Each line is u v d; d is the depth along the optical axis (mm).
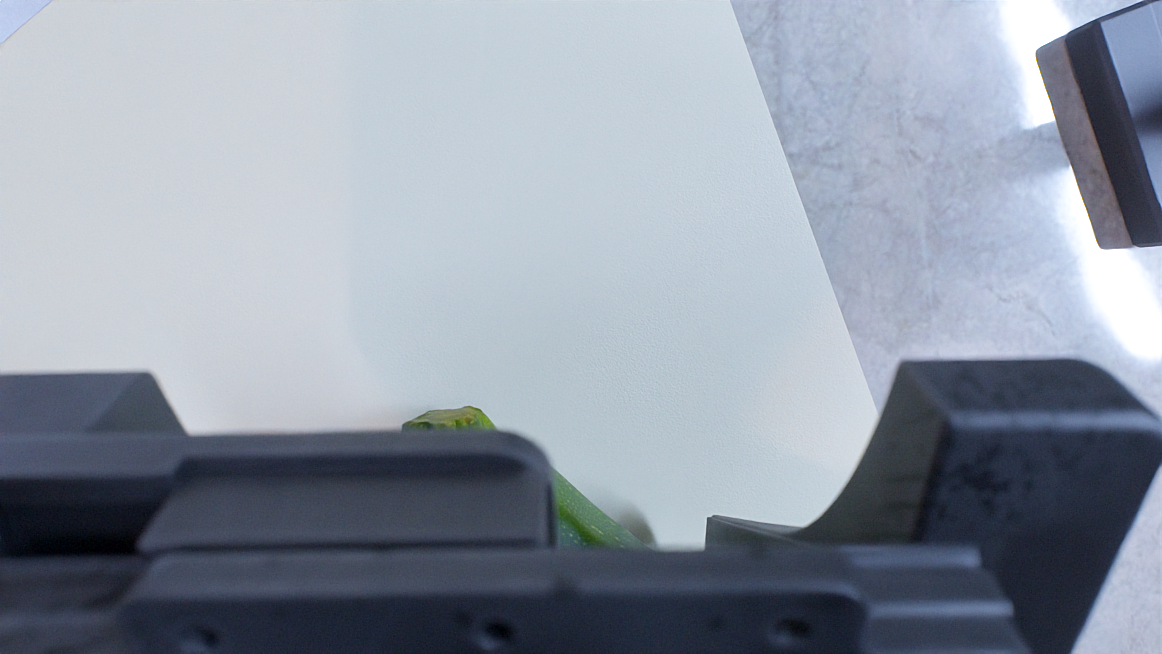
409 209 186
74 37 179
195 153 182
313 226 185
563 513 161
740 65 191
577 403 191
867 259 197
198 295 183
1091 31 188
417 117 185
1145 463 66
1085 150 200
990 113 198
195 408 184
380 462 61
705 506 195
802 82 194
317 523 56
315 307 185
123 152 181
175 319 183
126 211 181
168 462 60
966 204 198
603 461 192
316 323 186
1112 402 66
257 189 183
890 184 197
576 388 191
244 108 182
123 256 182
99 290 181
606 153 189
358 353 187
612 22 188
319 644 51
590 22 188
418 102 185
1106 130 195
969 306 199
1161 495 205
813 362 195
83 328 181
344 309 186
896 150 196
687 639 51
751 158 192
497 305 189
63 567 60
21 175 179
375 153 185
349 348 186
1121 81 188
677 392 193
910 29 195
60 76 179
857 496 85
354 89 184
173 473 59
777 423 195
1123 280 202
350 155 185
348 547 54
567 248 189
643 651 52
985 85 197
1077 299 202
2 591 58
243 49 182
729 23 190
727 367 194
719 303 193
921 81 196
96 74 180
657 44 189
